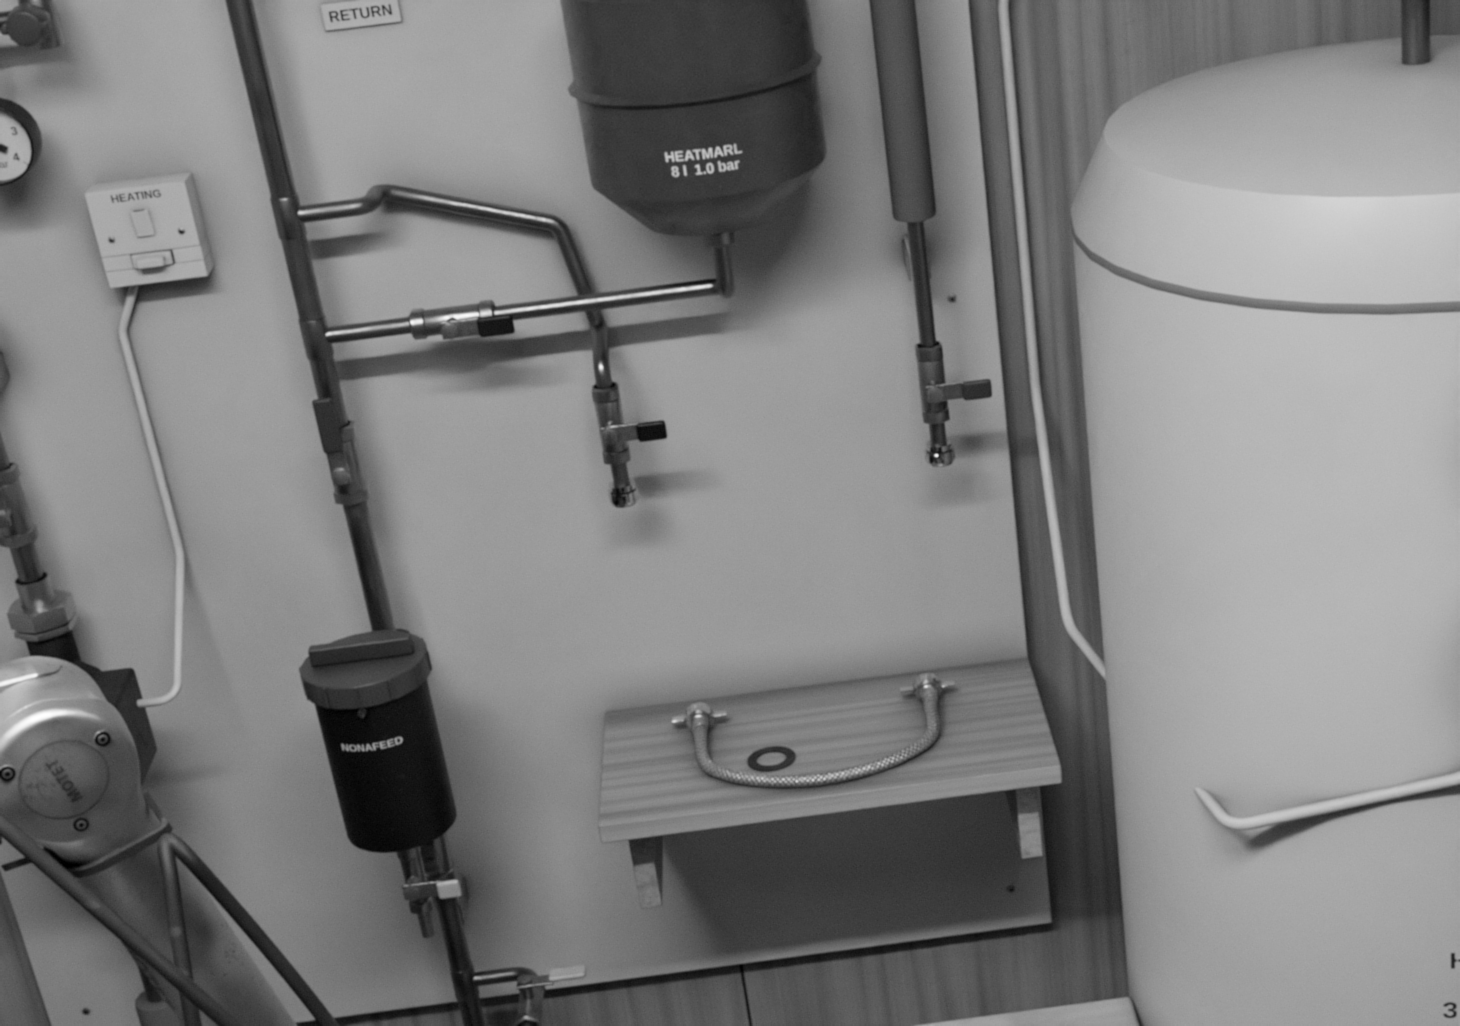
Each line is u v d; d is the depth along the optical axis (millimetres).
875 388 2146
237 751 2261
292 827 2303
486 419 2130
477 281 2072
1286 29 2047
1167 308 1683
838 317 2113
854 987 2462
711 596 2227
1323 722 1749
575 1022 2454
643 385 2127
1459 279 1567
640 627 2236
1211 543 1739
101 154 1997
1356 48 1824
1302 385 1632
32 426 2099
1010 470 2194
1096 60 2046
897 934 2415
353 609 2204
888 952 2445
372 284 2066
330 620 2207
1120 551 1856
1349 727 1742
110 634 2195
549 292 2082
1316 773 1773
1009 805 2247
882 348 2130
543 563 2198
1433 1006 1837
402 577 2193
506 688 2253
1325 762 1764
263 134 1923
